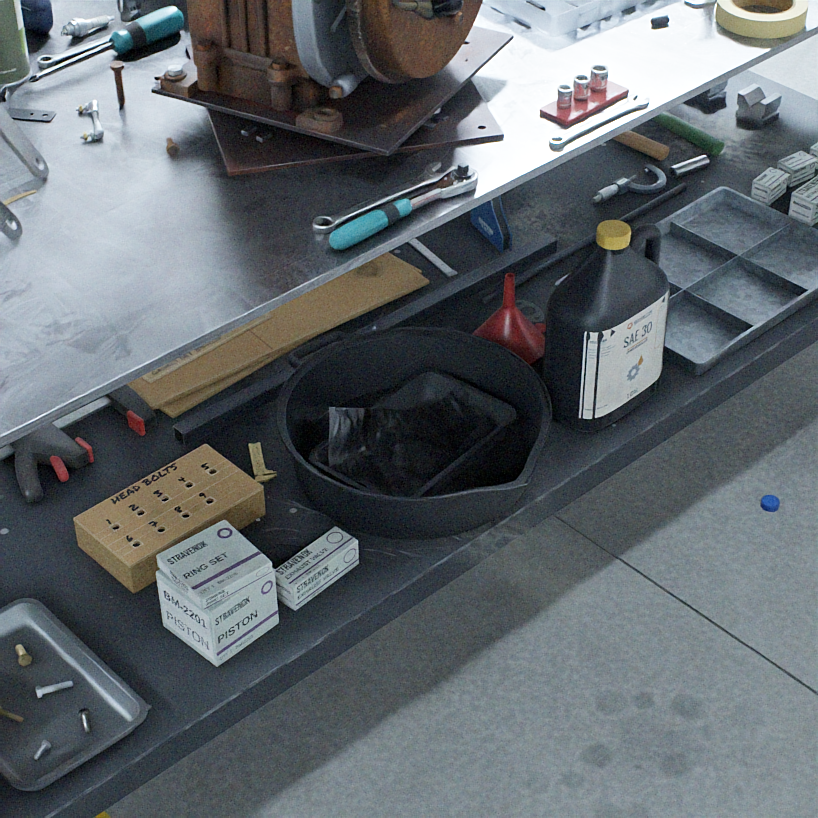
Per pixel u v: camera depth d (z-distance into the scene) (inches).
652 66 79.94
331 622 85.08
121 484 93.38
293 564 85.97
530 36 82.47
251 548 82.72
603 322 91.90
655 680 97.28
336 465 93.17
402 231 69.01
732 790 91.12
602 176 118.33
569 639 99.84
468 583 103.54
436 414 97.29
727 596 102.49
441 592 102.96
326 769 92.46
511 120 76.05
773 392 117.92
